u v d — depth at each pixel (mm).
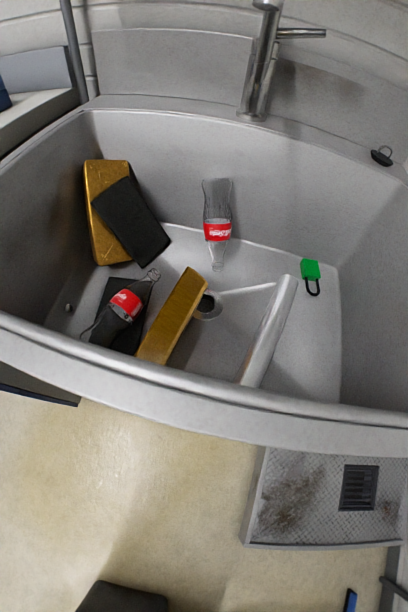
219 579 605
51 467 739
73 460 769
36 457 746
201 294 355
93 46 261
